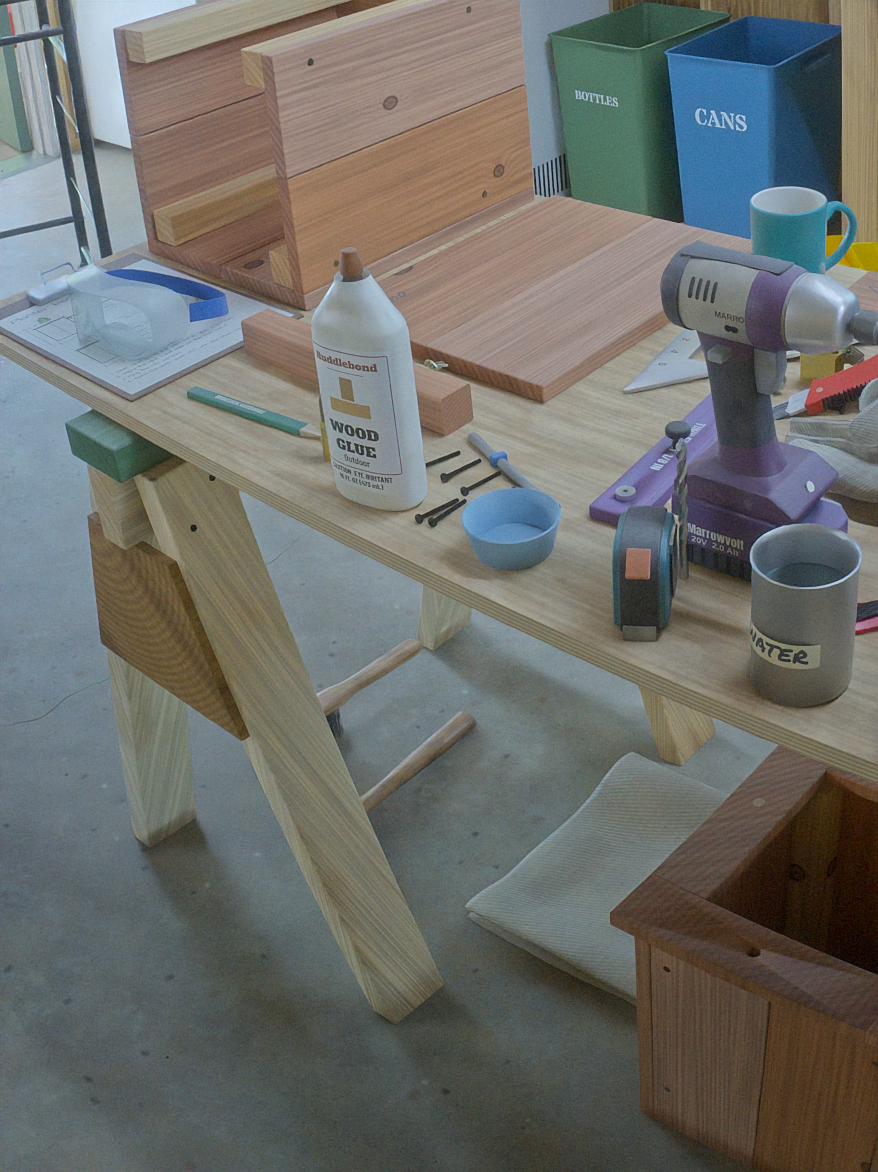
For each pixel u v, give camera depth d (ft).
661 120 11.518
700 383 4.102
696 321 3.053
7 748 6.034
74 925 4.914
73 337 4.667
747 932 3.429
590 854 5.254
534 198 5.664
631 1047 4.283
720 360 3.034
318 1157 3.800
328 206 4.800
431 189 5.188
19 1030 4.296
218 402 4.144
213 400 4.157
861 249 9.218
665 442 3.721
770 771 4.083
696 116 10.934
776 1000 3.198
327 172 4.773
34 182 14.397
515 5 5.395
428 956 4.618
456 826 5.548
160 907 5.057
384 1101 4.069
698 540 3.201
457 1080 4.168
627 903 3.592
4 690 6.478
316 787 4.388
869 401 3.707
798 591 2.601
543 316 4.486
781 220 4.496
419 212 5.156
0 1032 4.272
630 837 5.348
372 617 7.076
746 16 11.858
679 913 3.533
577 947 4.692
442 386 3.948
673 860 3.747
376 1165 3.770
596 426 3.911
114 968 4.689
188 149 5.423
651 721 5.846
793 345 2.923
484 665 6.640
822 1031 3.190
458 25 5.166
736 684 2.796
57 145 15.180
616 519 3.414
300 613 7.134
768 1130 3.518
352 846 4.456
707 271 3.032
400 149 5.031
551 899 5.020
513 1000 4.559
